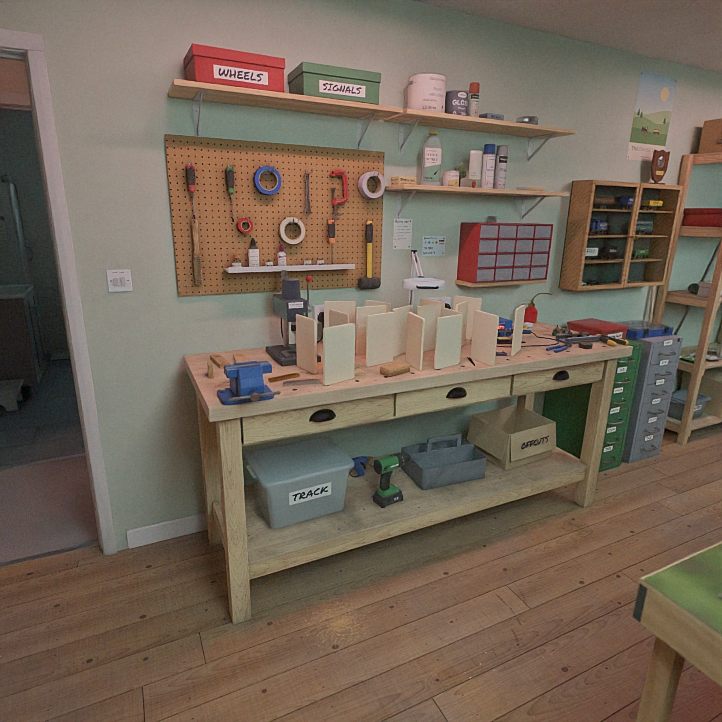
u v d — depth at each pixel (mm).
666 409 3152
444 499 2248
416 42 2223
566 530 2446
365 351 2163
